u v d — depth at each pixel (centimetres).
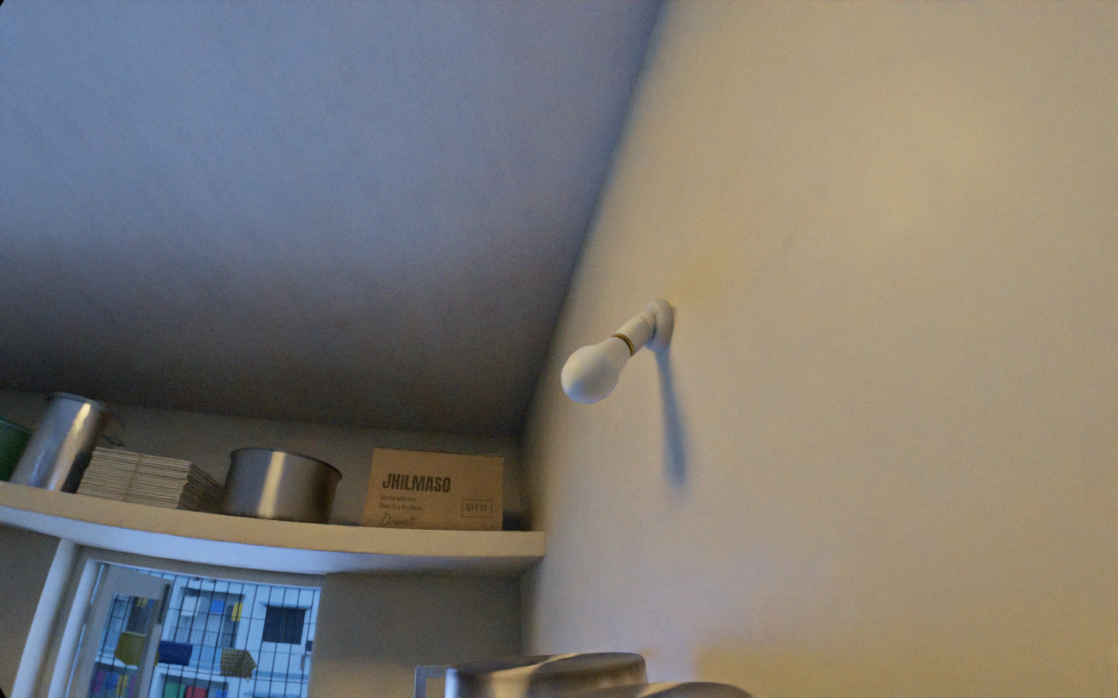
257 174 75.5
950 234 17.7
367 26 57.1
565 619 84.3
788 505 27.6
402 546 102.1
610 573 60.9
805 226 28.3
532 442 151.2
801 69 28.6
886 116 21.3
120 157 65.8
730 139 38.6
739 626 30.6
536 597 119.8
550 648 95.9
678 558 41.8
